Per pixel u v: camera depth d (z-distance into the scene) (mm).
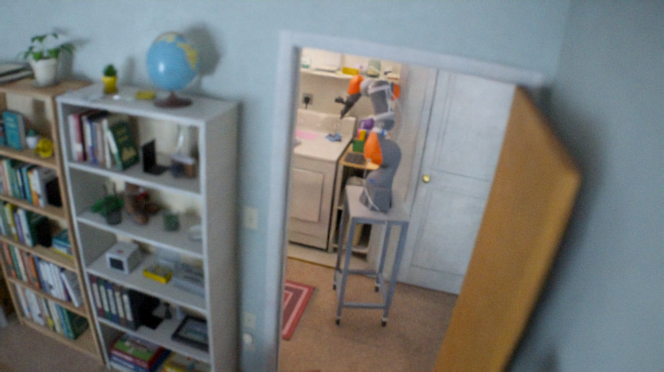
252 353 2530
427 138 3223
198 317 2484
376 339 3115
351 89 3263
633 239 754
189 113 1712
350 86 3268
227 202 2011
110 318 2316
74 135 1896
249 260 2250
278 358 2554
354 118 4227
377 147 2810
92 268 2193
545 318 1161
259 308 2365
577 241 1058
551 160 889
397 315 3377
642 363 607
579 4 1316
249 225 2157
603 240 897
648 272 669
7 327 2632
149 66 1656
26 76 2088
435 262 3604
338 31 1700
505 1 1495
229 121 1859
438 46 1625
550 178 870
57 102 1849
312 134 4205
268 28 1764
